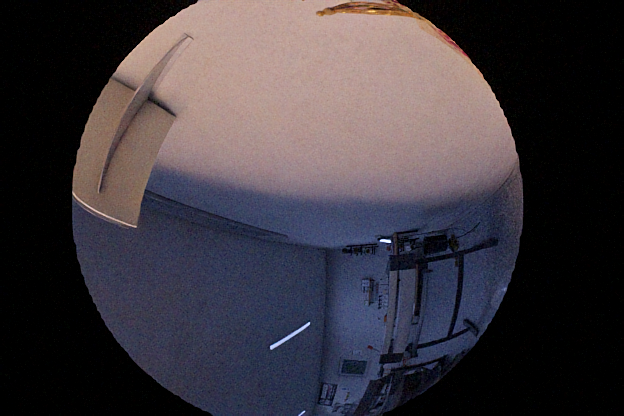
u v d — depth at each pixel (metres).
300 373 2.479
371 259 3.982
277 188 0.644
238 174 0.537
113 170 0.142
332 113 0.288
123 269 0.697
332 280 4.323
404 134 0.311
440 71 0.124
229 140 0.368
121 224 0.315
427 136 0.296
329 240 2.293
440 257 0.892
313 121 0.313
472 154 0.289
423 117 0.246
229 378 1.131
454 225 1.397
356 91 0.230
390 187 0.590
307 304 3.293
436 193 0.605
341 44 0.147
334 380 2.946
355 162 0.450
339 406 2.048
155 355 0.536
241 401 0.950
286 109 0.284
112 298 0.452
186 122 0.288
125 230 0.803
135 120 0.171
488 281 0.458
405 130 0.298
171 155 0.400
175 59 0.130
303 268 3.367
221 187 0.640
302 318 3.014
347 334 3.531
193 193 0.706
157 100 0.202
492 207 0.560
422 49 0.103
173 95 0.207
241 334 1.637
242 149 0.406
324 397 2.640
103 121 0.089
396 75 0.177
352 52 0.158
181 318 1.060
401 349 0.702
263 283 2.243
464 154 0.306
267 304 2.216
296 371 2.380
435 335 1.254
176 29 0.066
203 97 0.234
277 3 0.079
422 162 0.402
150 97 0.184
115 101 0.102
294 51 0.166
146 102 0.185
